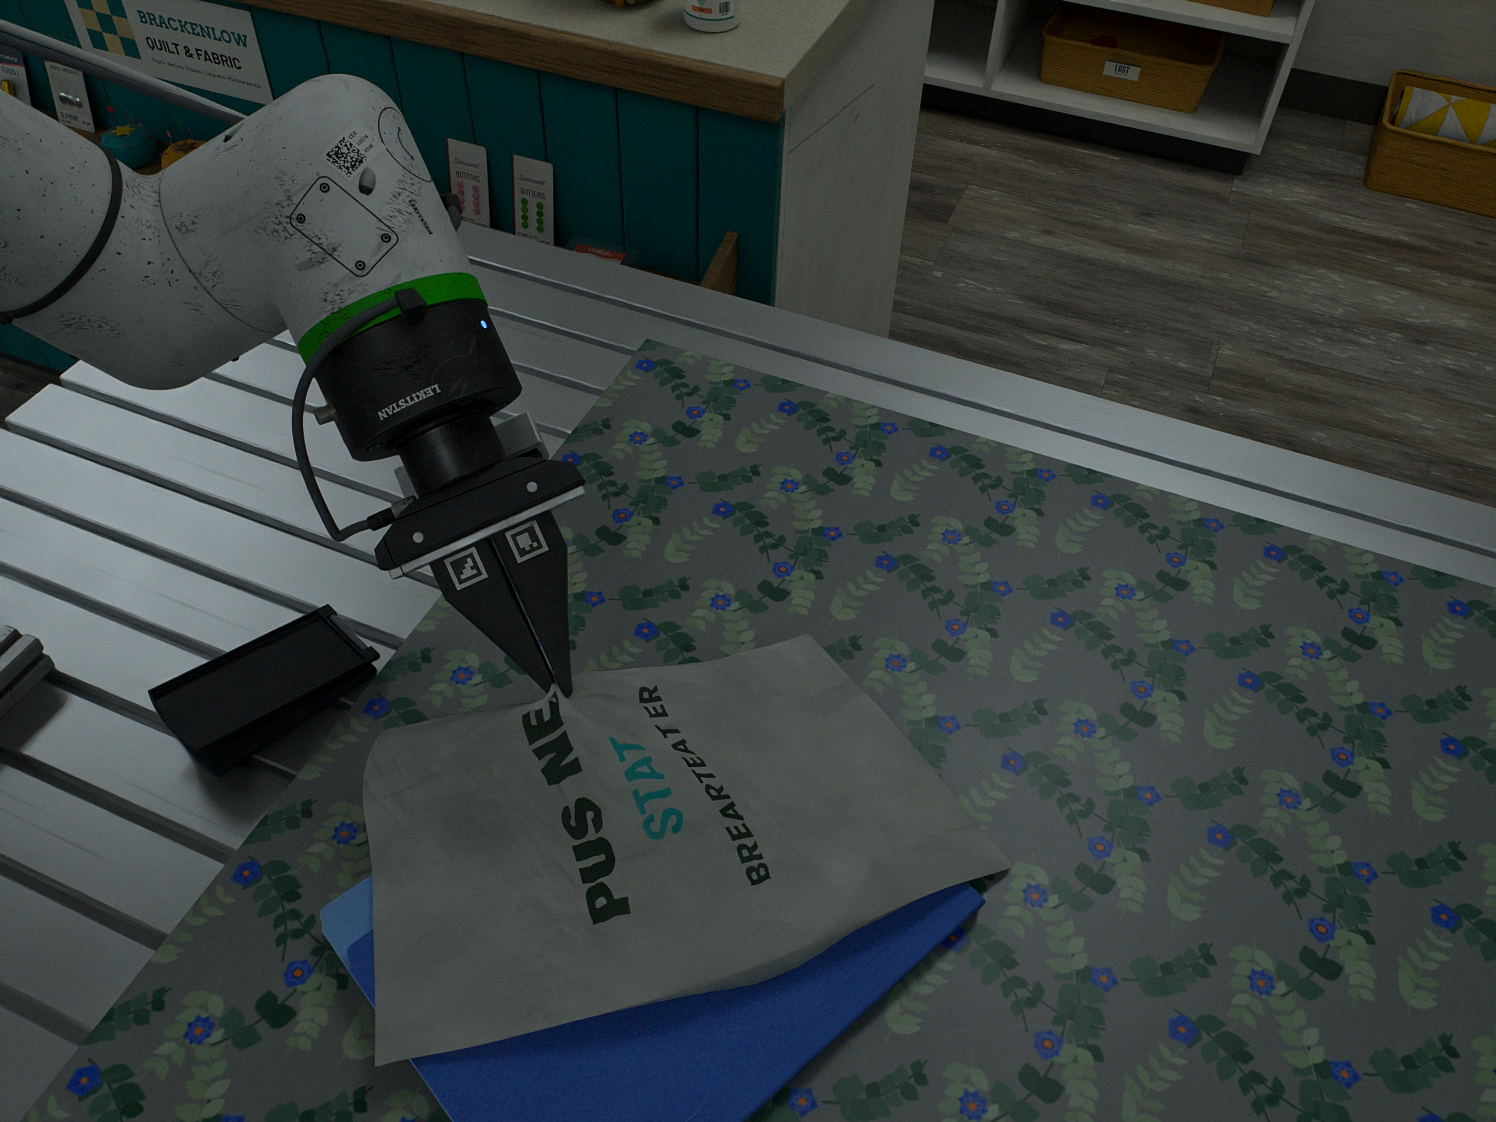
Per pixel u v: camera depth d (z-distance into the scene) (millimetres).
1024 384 1049
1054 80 2930
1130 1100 647
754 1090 629
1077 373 2375
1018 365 2387
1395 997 688
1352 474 984
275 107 635
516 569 672
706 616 863
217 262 643
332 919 684
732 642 848
